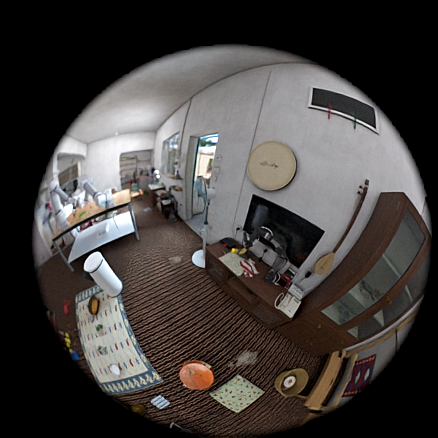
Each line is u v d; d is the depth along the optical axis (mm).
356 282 370
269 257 1266
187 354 701
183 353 698
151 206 3068
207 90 699
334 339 480
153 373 374
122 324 657
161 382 319
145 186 4388
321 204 704
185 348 752
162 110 1243
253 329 1067
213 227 1848
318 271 778
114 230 1512
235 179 1218
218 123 994
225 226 1629
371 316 239
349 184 467
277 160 768
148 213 2683
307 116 395
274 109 525
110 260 1232
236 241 1522
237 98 624
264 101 510
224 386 434
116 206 1127
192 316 1077
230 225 1549
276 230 984
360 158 293
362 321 296
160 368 462
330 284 646
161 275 1398
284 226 915
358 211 450
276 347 875
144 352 536
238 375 559
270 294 957
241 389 398
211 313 1162
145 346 599
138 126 1725
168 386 307
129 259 1410
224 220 1600
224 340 920
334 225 673
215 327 1030
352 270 438
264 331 1052
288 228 894
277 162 777
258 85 370
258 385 469
